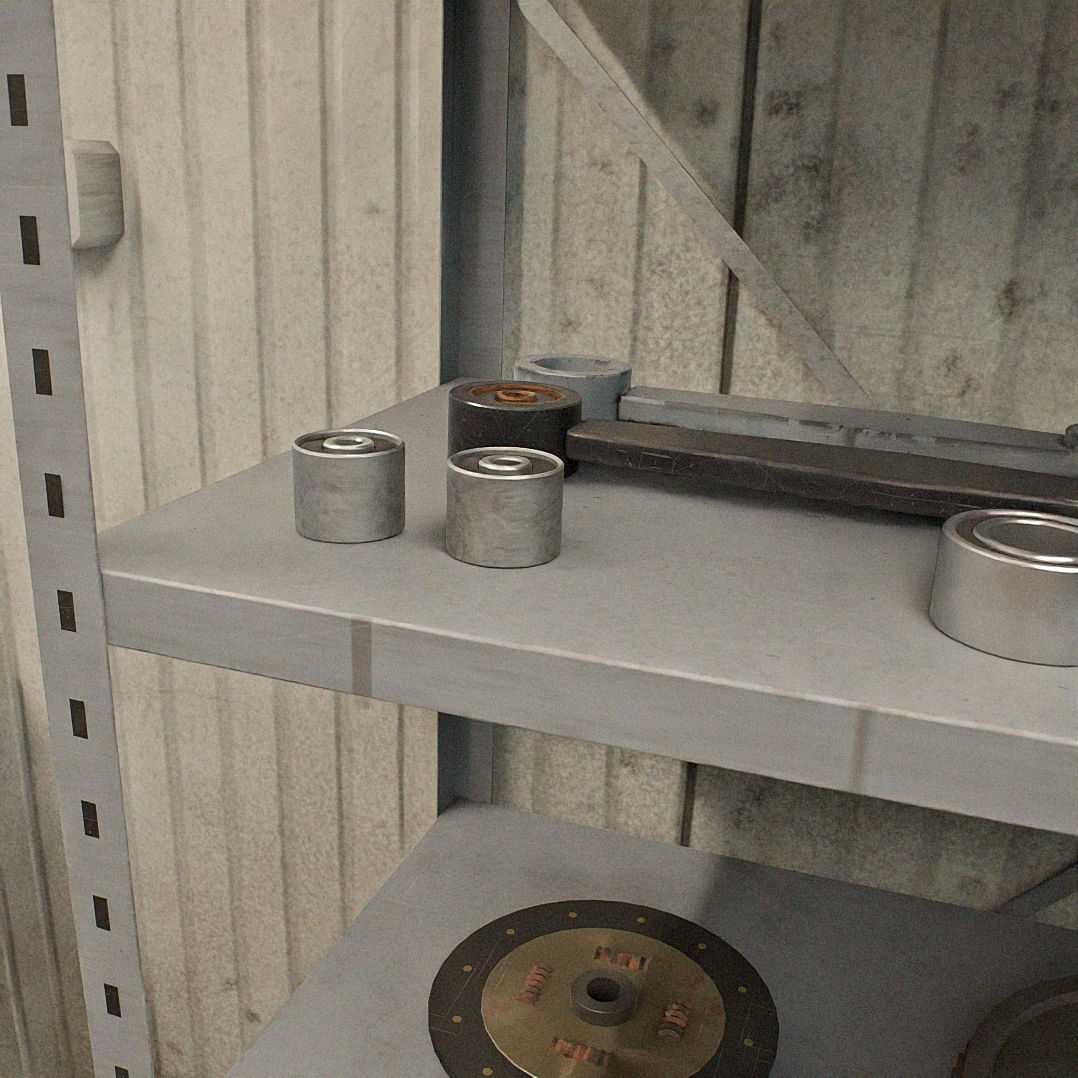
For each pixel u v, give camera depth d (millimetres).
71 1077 1330
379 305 905
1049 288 743
